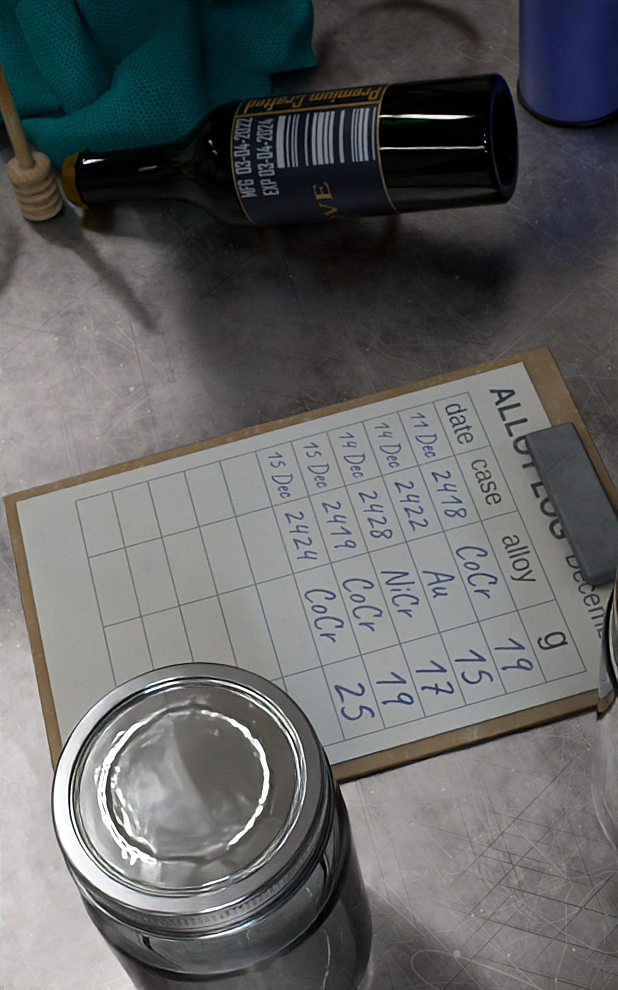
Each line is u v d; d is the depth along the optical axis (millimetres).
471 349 646
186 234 703
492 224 685
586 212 682
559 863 518
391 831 532
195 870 393
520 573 579
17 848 544
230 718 416
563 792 532
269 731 413
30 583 602
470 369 637
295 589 586
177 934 397
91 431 645
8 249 710
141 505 616
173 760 411
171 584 594
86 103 729
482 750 544
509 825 528
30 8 713
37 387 662
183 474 622
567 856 519
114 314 680
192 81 706
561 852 520
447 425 621
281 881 392
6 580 608
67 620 590
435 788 539
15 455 642
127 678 573
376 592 581
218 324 670
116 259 699
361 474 612
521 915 510
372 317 662
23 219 720
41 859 540
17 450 644
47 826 547
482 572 581
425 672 560
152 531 608
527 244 676
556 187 693
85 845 400
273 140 648
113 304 684
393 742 546
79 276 696
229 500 613
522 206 689
